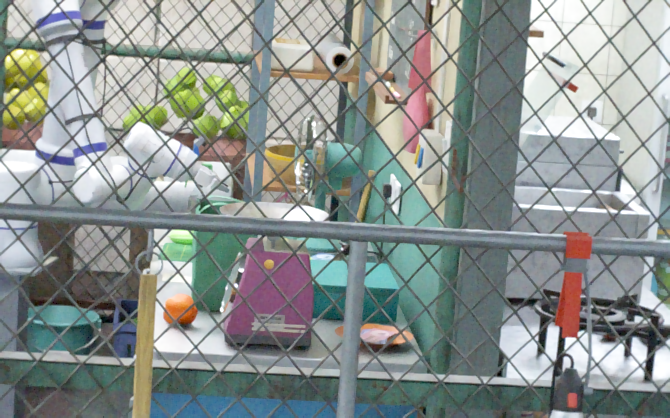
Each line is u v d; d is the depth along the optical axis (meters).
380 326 4.557
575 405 2.590
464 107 4.006
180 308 4.458
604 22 7.328
